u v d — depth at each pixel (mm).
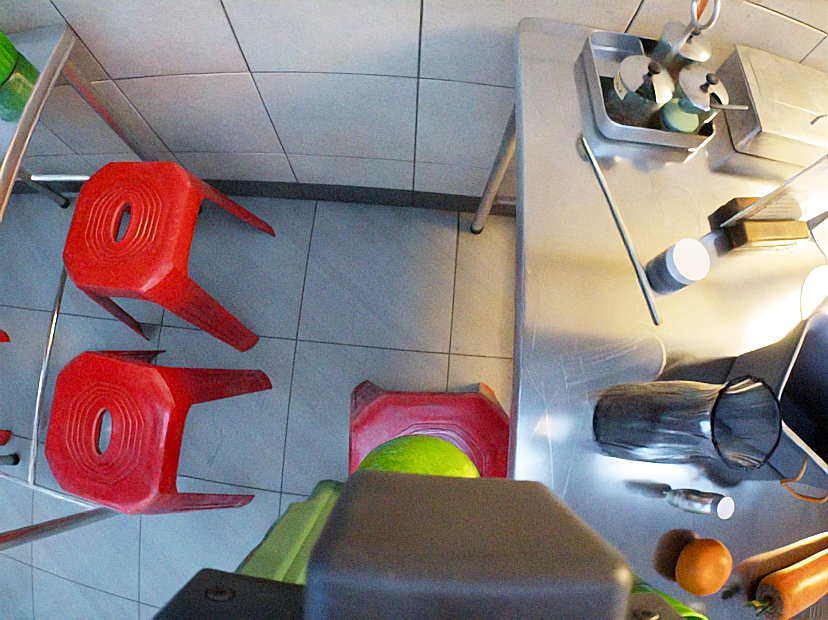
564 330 496
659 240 523
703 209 535
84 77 696
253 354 1225
